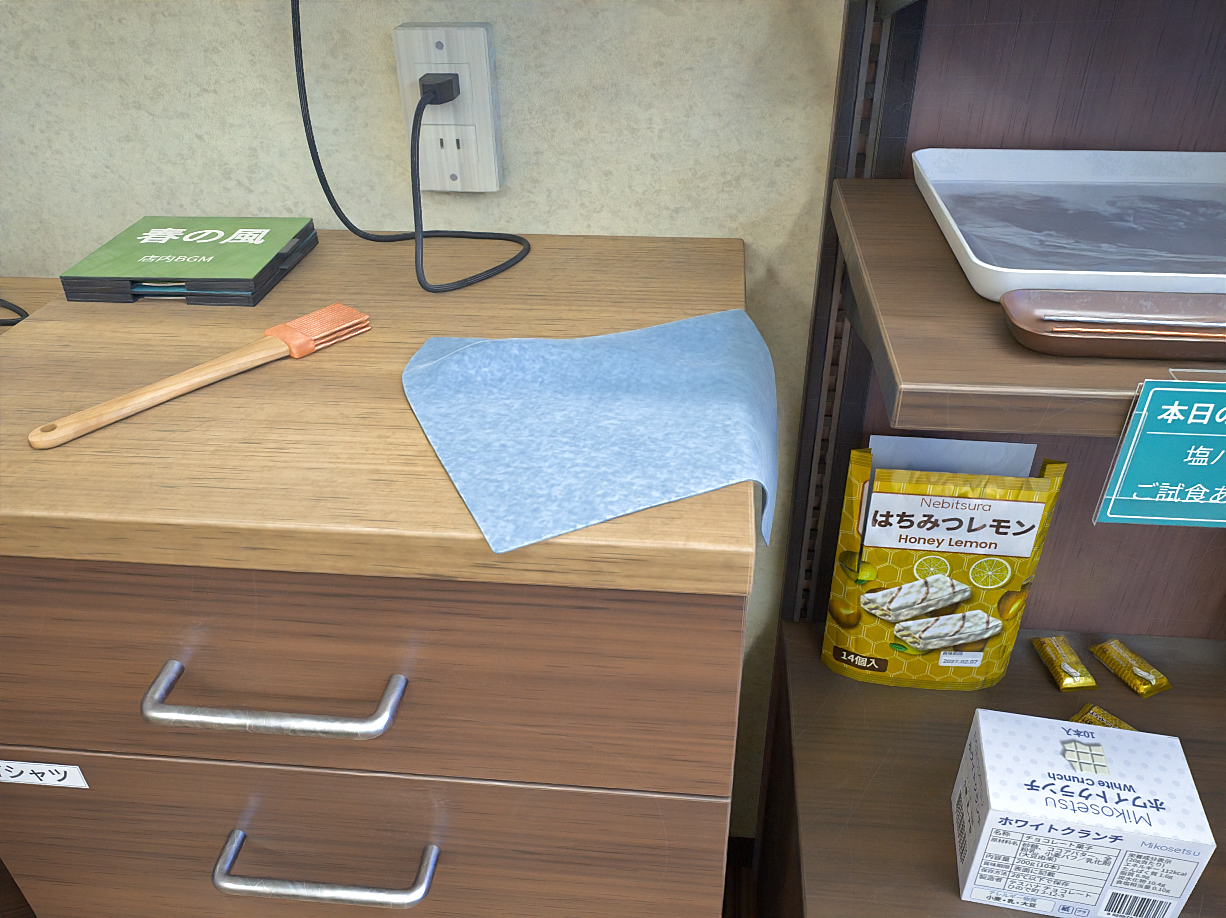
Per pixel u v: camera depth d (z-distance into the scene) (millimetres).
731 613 465
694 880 589
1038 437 824
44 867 654
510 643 491
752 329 622
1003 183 678
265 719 488
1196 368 448
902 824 756
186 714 491
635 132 734
